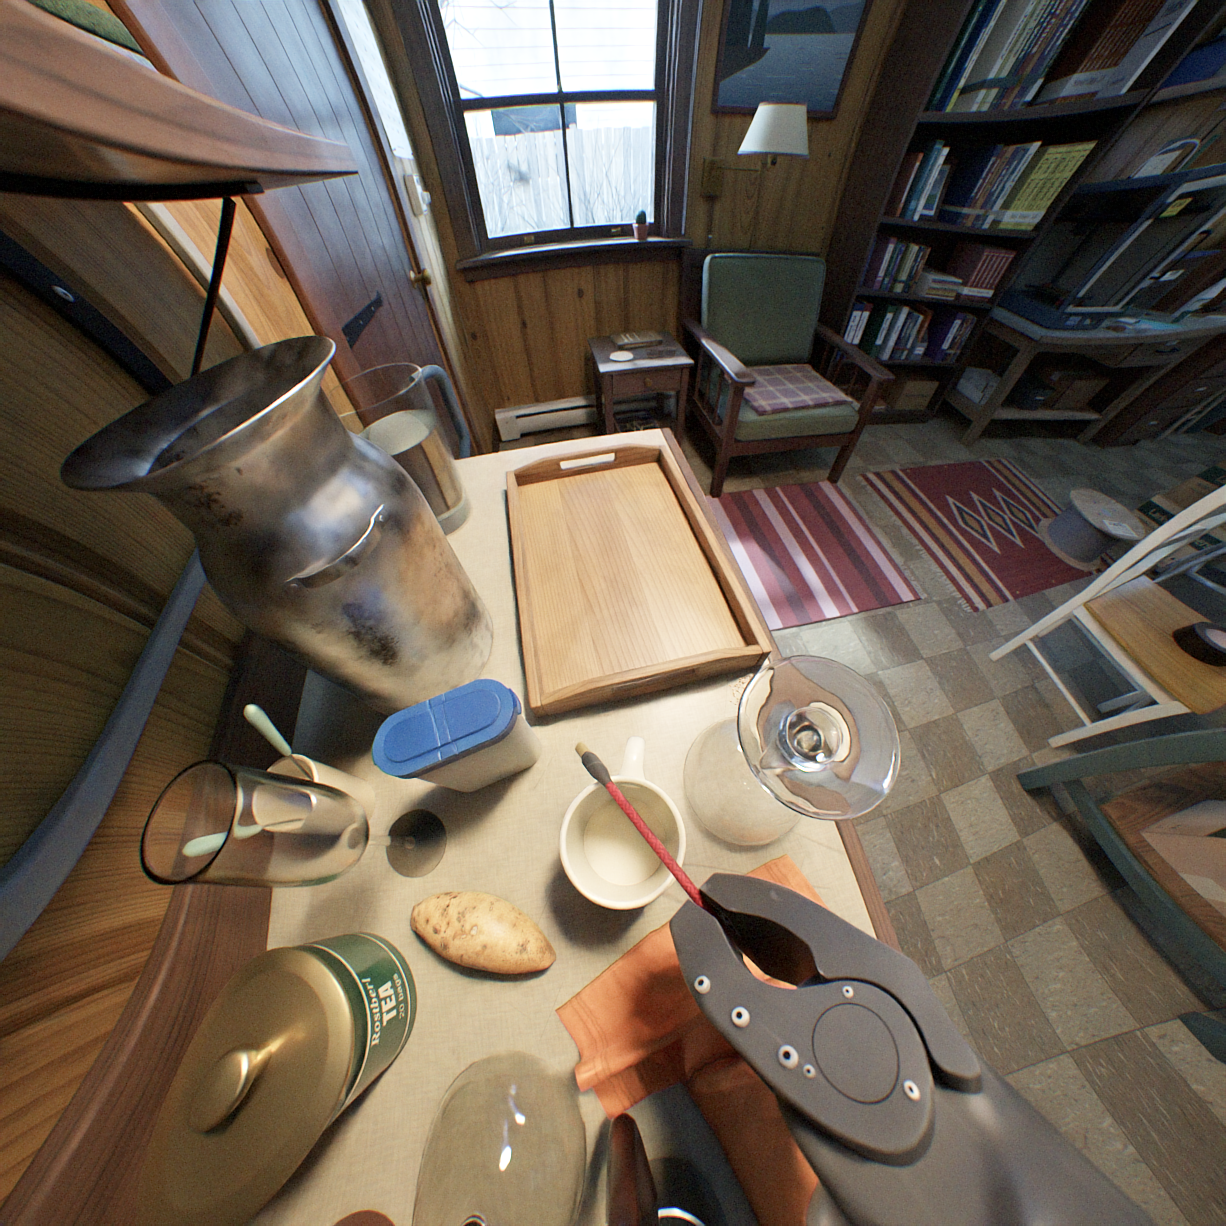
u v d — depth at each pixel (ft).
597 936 0.884
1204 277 5.654
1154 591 3.129
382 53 2.790
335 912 0.896
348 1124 0.651
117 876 0.609
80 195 0.556
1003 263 4.736
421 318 3.426
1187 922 2.341
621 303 5.611
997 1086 0.275
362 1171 0.618
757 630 1.241
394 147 2.755
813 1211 0.275
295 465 0.584
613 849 0.980
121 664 0.691
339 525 0.673
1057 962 2.636
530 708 1.228
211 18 1.187
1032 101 3.868
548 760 1.137
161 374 0.821
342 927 0.876
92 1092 0.530
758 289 4.895
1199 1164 2.143
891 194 4.090
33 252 0.652
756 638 1.228
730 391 4.636
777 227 4.886
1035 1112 0.270
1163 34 3.314
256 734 1.013
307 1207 0.601
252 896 0.839
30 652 0.554
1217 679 2.576
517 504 1.636
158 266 0.844
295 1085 0.508
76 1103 0.526
